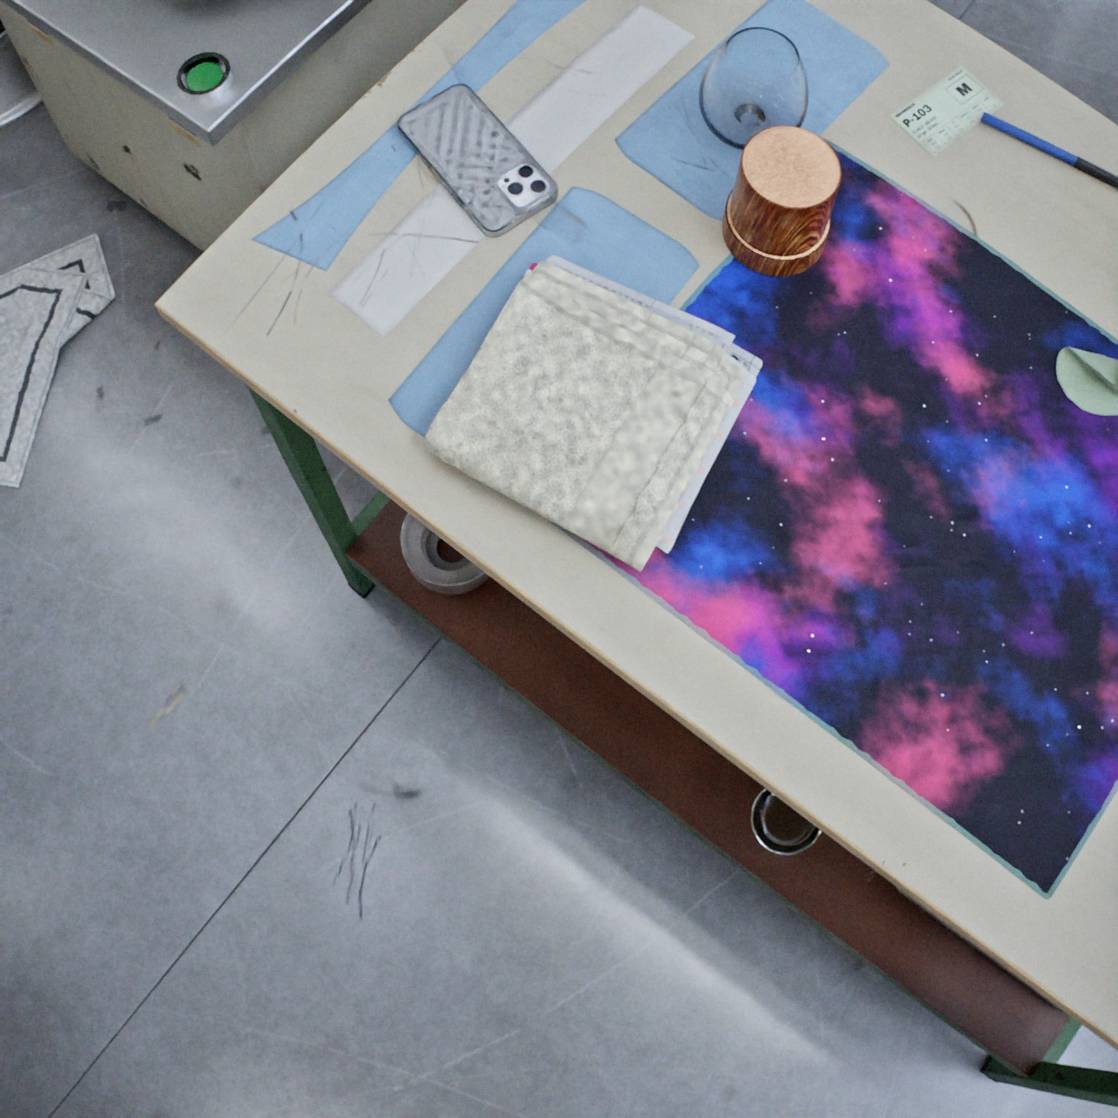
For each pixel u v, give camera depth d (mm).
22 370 1886
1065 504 969
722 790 1513
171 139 1592
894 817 892
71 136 1916
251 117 1403
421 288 1024
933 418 991
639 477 931
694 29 1116
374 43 1515
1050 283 1035
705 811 1504
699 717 915
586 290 989
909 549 956
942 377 1003
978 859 882
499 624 1576
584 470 932
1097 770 902
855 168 1067
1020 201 1062
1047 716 914
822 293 1026
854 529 960
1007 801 895
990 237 1049
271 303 1020
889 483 973
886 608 941
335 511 1496
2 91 2019
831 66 1105
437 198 1052
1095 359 996
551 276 992
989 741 909
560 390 953
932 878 878
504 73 1097
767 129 964
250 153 1450
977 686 922
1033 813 892
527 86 1092
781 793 900
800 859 1486
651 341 970
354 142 1072
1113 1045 847
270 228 1043
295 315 1016
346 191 1054
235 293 1023
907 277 1032
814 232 981
